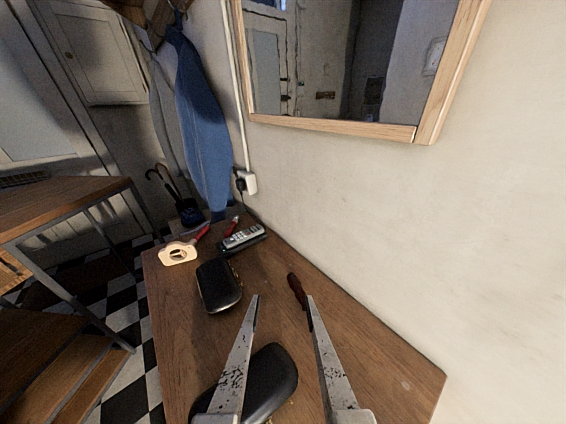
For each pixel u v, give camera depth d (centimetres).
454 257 27.9
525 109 18.2
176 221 156.2
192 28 67.7
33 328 84.1
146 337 123.2
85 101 137.9
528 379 26.1
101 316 136.1
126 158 179.4
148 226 215.3
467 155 22.7
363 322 45.0
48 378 85.6
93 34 128.4
